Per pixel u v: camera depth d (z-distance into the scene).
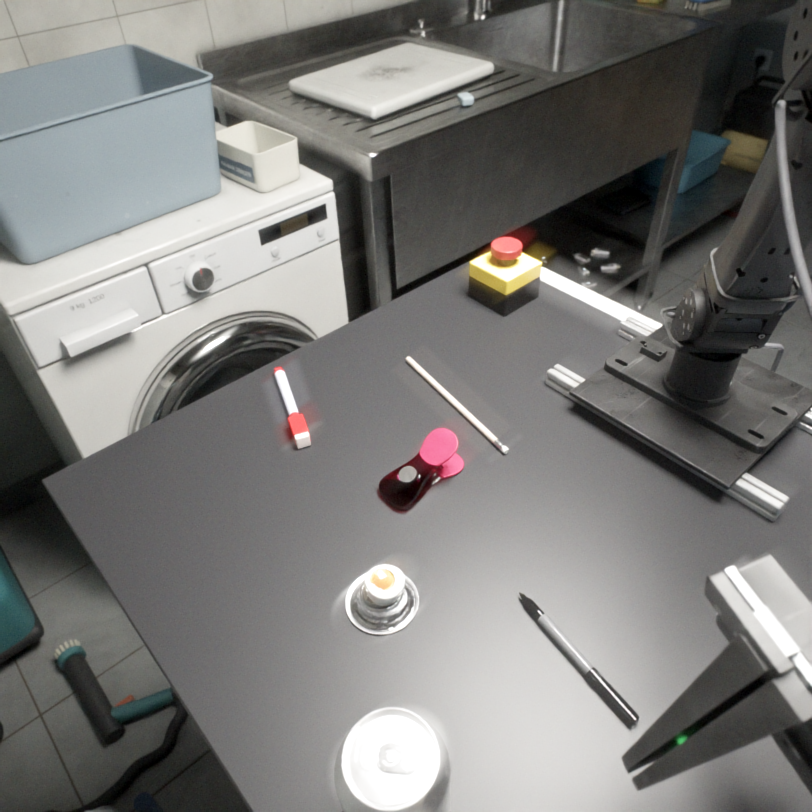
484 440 0.719
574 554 0.610
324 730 0.503
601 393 0.728
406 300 0.921
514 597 0.580
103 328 1.079
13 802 1.279
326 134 1.295
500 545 0.620
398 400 0.771
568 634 0.553
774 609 0.315
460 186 1.417
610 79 1.567
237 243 1.193
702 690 0.323
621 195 2.521
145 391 1.234
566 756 0.484
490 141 1.410
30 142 0.966
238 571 0.609
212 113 1.139
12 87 1.169
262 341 1.286
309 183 1.256
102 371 1.146
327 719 0.509
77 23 1.347
